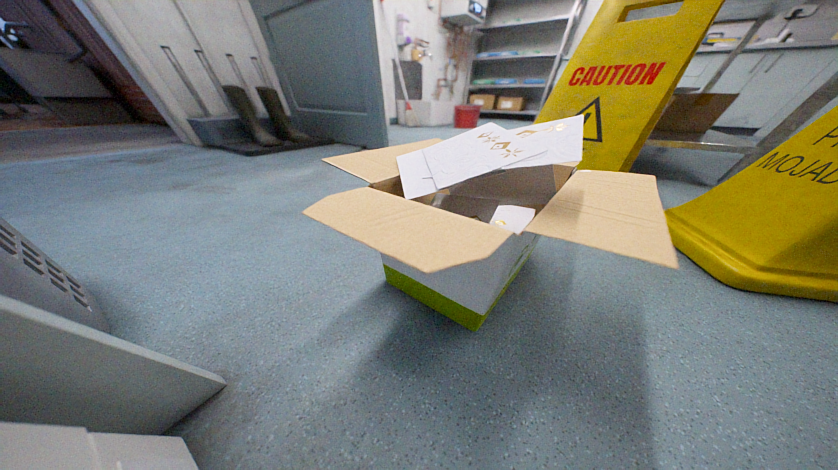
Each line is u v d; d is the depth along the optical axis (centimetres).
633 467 20.2
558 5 277.0
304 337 30.6
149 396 19.4
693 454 21.0
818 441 22.0
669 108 107.5
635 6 49.4
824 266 36.3
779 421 23.4
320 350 29.1
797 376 27.3
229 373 26.5
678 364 28.3
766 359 29.0
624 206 20.4
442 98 323.9
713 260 42.6
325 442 21.4
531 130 24.0
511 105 340.9
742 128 228.8
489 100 352.1
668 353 29.5
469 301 27.3
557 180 36.4
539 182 26.2
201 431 21.9
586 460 20.6
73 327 14.6
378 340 30.4
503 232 17.1
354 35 103.2
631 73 50.1
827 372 27.7
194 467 18.6
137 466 15.0
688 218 51.9
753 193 42.8
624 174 29.6
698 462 20.6
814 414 24.0
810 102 64.6
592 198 22.5
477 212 30.3
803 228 35.4
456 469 20.0
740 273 38.7
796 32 210.5
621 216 18.7
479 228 17.5
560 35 291.7
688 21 43.4
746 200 43.5
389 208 20.2
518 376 26.7
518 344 30.2
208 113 130.2
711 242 45.8
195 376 22.0
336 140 159.7
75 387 15.4
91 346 15.1
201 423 22.5
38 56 188.3
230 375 26.3
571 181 28.1
